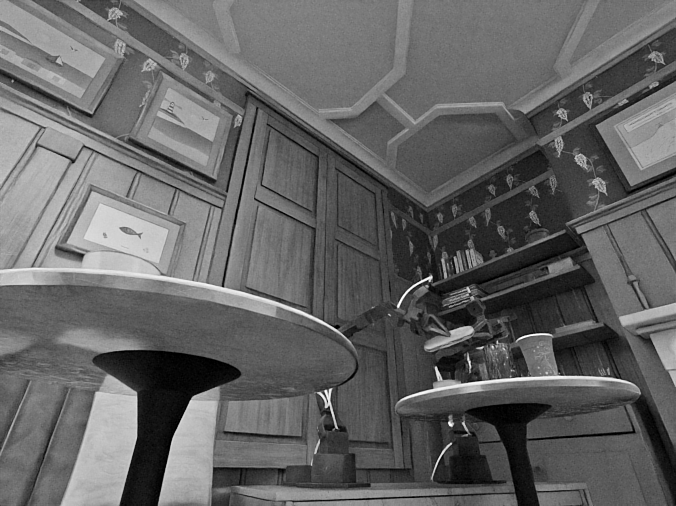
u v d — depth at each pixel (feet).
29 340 1.456
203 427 3.603
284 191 6.993
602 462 5.002
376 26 7.002
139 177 5.144
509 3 6.657
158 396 1.687
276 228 6.449
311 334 1.400
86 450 2.997
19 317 1.241
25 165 4.150
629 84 6.879
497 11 6.774
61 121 4.614
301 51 7.416
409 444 6.539
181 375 1.678
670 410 4.858
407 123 8.866
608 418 5.142
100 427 3.110
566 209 8.081
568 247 7.534
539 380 2.340
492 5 6.686
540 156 9.059
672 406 4.857
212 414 3.776
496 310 8.340
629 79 6.913
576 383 2.319
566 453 5.357
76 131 4.726
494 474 5.971
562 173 7.255
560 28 7.035
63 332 1.373
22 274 1.057
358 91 8.207
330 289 6.749
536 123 8.149
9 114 4.298
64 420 3.280
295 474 3.511
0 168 4.015
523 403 2.838
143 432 1.641
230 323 1.292
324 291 6.627
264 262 5.950
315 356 1.657
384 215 9.243
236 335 1.404
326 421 3.506
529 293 7.559
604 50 7.335
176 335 1.404
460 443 3.999
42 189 4.157
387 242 8.816
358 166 9.247
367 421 6.079
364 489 2.709
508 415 2.925
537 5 6.686
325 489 2.745
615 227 6.180
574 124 7.400
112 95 5.363
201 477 3.330
